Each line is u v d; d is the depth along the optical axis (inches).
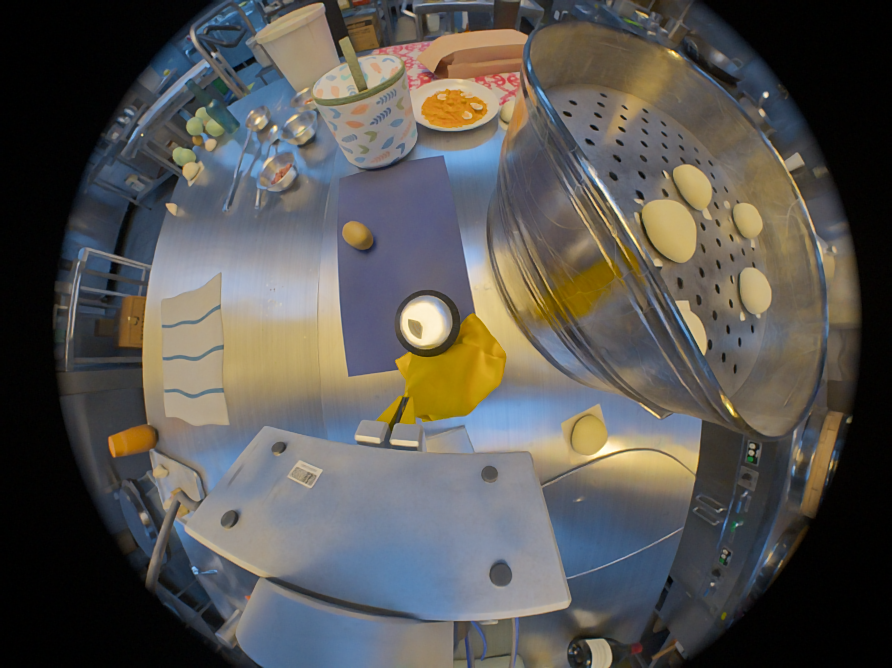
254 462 2.12
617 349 4.86
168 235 12.76
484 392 11.06
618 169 6.71
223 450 10.82
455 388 8.27
